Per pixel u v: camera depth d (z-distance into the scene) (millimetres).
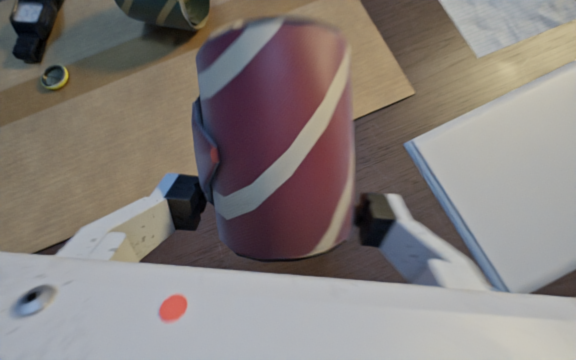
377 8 273
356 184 234
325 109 75
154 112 257
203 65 79
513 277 208
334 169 80
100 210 239
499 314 52
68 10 292
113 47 277
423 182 230
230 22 275
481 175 227
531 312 53
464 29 261
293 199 75
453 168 230
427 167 232
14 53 268
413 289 56
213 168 79
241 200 79
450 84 249
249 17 275
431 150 235
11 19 267
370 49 258
